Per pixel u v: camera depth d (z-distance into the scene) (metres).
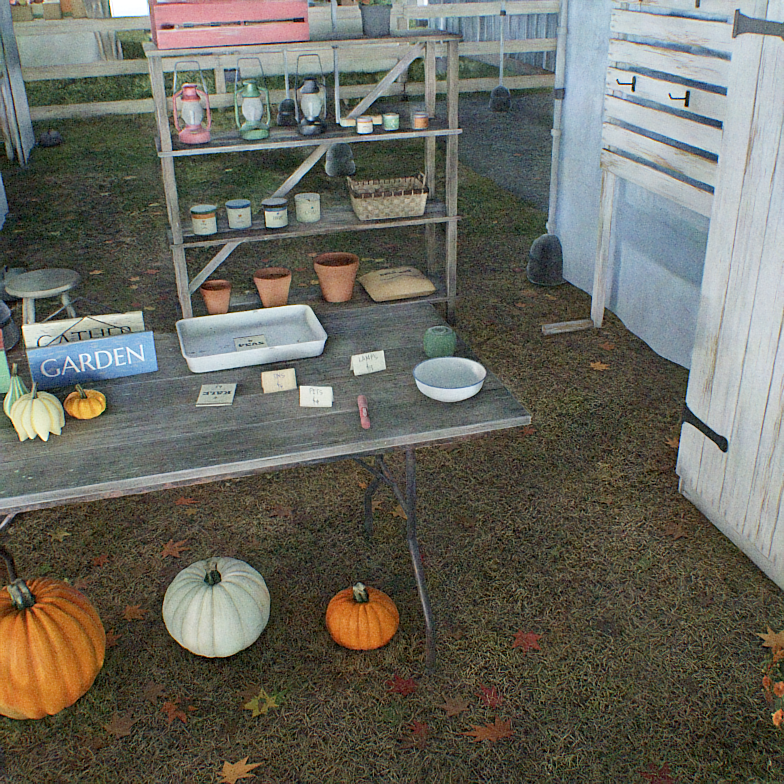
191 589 2.387
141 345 2.256
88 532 2.966
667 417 3.585
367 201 4.154
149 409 2.114
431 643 2.328
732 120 2.517
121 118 9.982
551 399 3.742
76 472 1.865
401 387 2.190
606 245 4.245
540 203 6.501
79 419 2.076
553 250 4.873
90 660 2.222
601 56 4.205
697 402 2.891
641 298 4.180
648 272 4.090
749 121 2.448
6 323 4.271
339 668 2.395
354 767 2.107
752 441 2.640
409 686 2.335
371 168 7.563
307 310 2.539
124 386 2.223
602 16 4.140
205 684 2.347
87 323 2.336
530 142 8.421
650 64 3.588
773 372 2.503
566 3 4.397
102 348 2.223
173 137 4.020
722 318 2.701
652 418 3.591
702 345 2.820
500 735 2.181
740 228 2.554
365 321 2.568
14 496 1.787
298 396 2.157
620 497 3.099
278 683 2.352
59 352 2.188
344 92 10.419
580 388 3.841
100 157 8.215
